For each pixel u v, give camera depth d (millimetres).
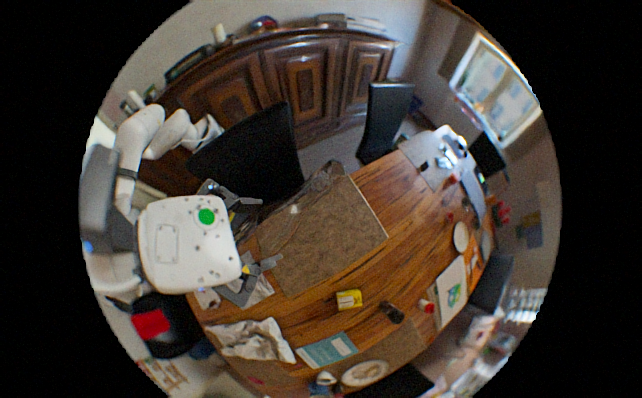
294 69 606
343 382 271
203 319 346
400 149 583
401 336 346
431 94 1330
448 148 620
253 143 440
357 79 876
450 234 467
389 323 373
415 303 391
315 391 207
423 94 1467
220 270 102
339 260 448
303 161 1425
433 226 479
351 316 390
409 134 1604
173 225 77
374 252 456
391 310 316
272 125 421
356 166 1414
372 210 497
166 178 628
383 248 459
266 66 500
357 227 479
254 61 429
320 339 361
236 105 635
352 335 365
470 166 593
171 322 386
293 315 390
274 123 418
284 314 390
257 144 452
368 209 497
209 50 216
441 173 556
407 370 244
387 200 509
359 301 368
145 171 415
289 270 437
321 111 1105
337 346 346
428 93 1366
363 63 714
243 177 528
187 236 86
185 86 292
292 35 353
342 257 451
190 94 356
